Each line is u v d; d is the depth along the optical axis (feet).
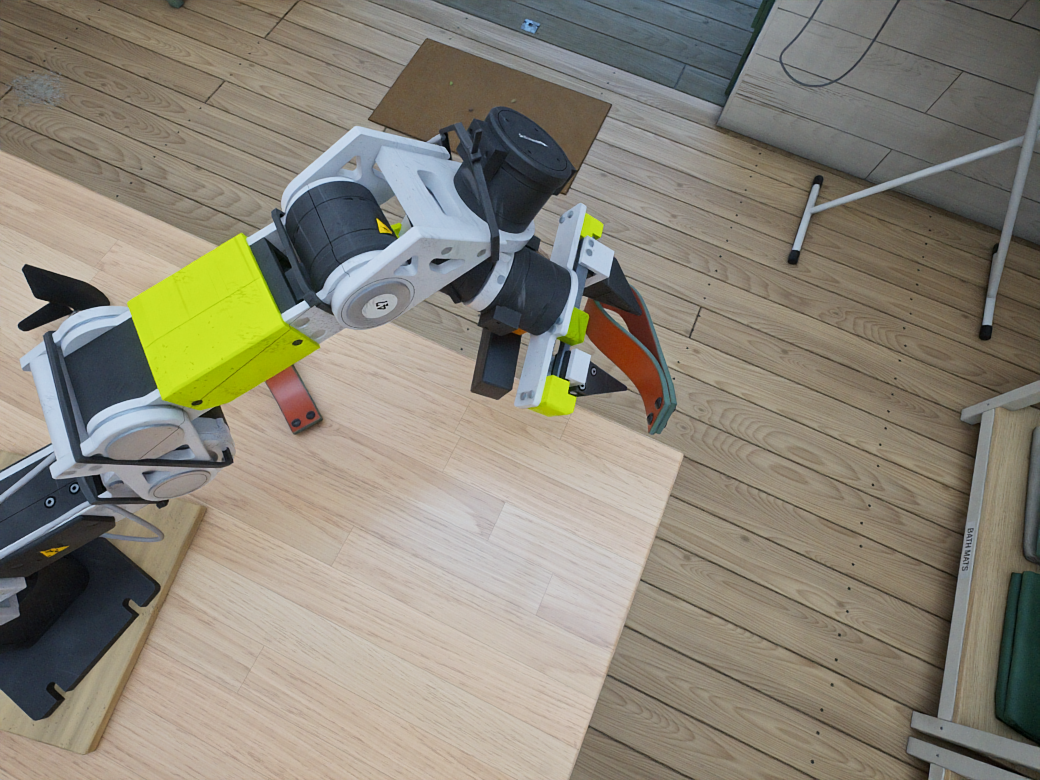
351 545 1.689
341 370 1.892
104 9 6.540
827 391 5.193
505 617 1.636
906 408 5.168
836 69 5.270
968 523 4.520
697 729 4.145
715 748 4.106
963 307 5.599
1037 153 5.161
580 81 6.478
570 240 1.310
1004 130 5.108
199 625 1.591
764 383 5.192
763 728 4.169
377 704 1.541
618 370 5.171
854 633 4.439
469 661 1.590
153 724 1.500
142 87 6.138
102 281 1.972
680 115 6.359
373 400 1.859
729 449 4.944
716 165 6.117
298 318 0.932
